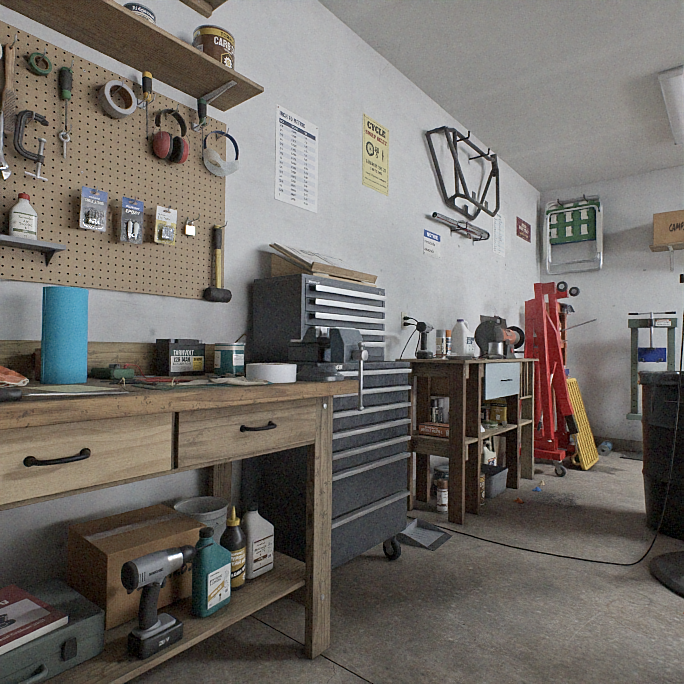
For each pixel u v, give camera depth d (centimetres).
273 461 194.2
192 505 178.2
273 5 225.1
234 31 207.2
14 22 143.2
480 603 187.3
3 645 100.2
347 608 182.5
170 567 119.8
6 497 86.6
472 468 290.9
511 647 159.7
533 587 200.5
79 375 130.9
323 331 152.5
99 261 160.3
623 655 156.2
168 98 180.3
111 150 163.5
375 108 290.4
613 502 315.8
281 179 228.6
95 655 114.5
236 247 207.8
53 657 107.0
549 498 322.7
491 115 368.8
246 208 212.2
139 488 173.3
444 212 361.1
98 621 115.0
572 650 158.5
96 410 93.0
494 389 305.5
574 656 155.3
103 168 161.4
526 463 371.8
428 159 341.9
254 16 216.0
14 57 139.5
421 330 289.1
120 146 165.9
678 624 174.4
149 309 176.5
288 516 188.0
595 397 505.3
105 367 154.7
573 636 166.3
